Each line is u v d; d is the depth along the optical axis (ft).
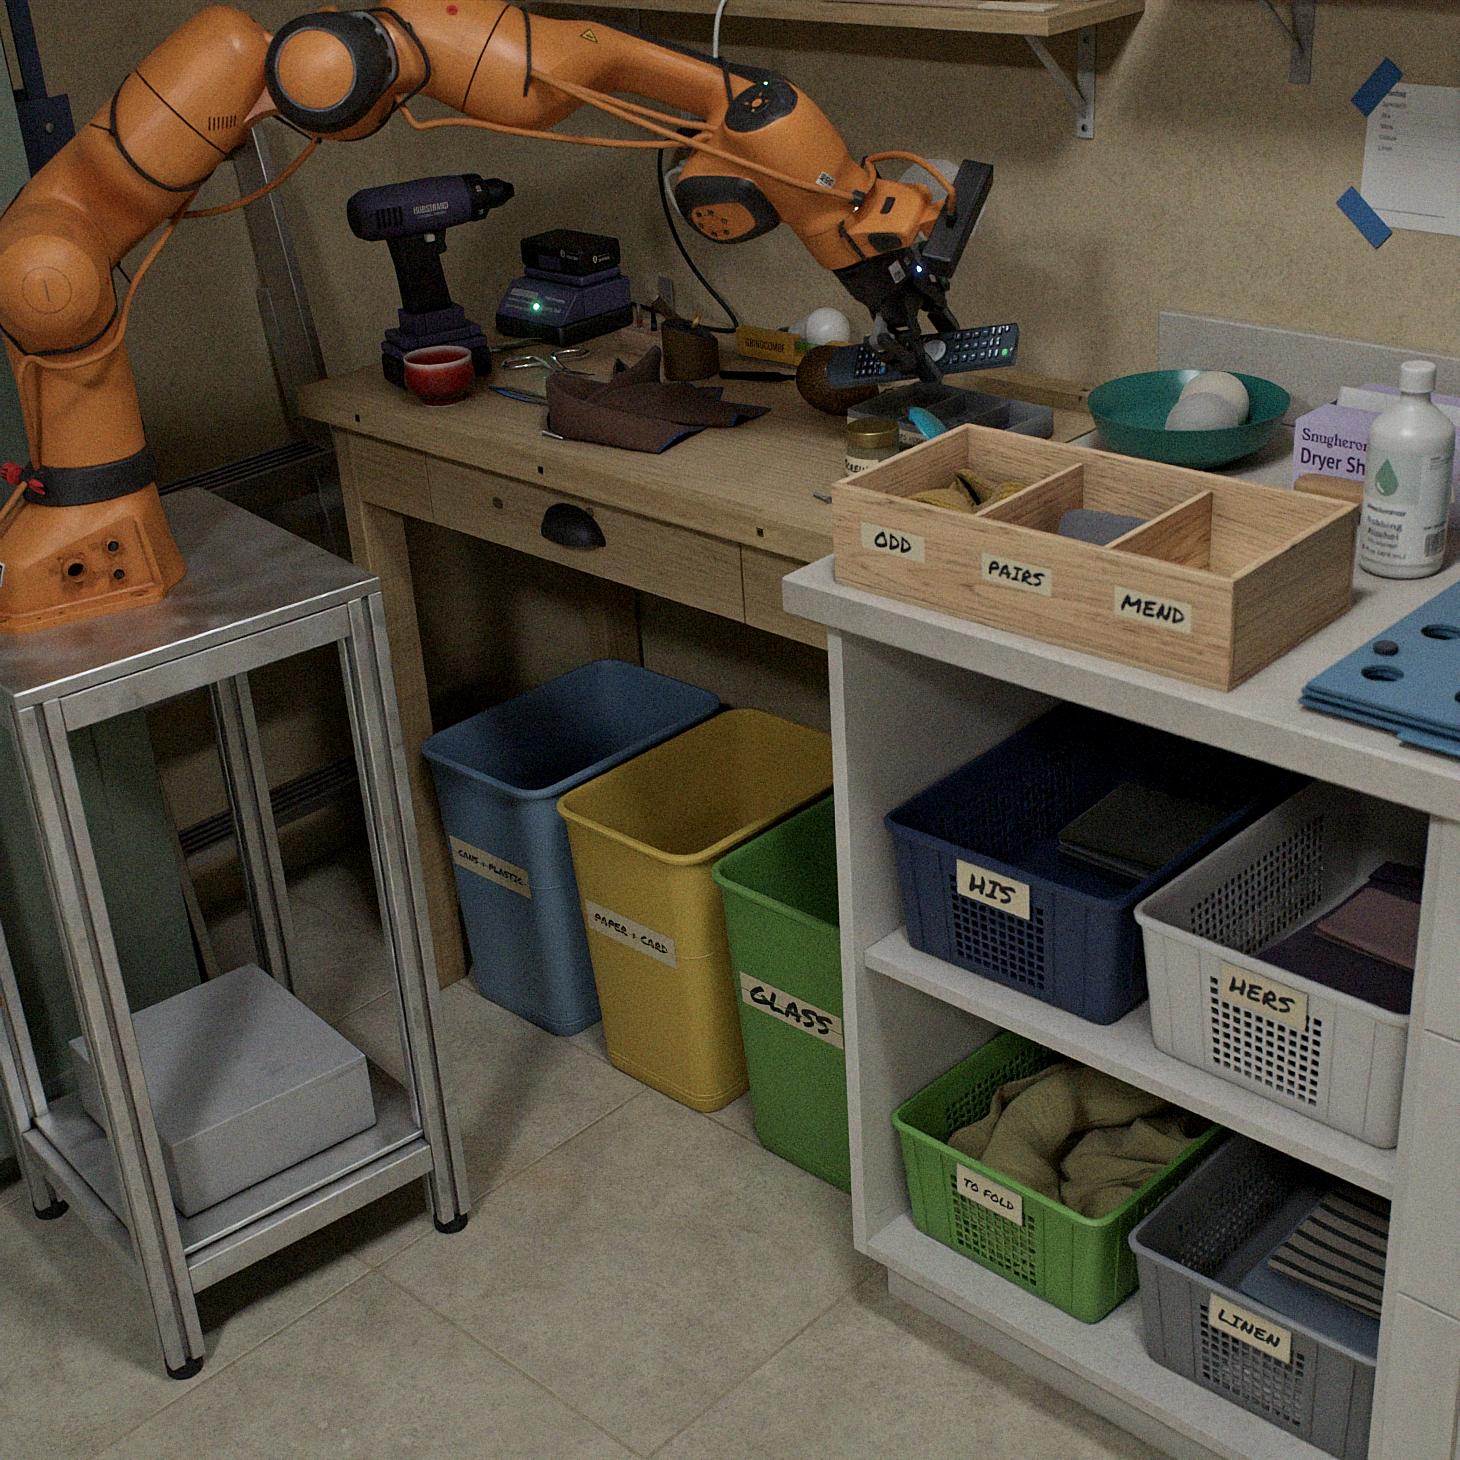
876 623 6.025
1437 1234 5.524
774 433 7.536
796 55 8.144
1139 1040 6.369
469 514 8.127
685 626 9.892
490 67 6.391
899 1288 7.691
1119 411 7.105
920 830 6.859
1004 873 6.394
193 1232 7.544
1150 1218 6.711
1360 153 6.683
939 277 6.942
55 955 8.308
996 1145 7.408
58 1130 8.148
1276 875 6.670
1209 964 5.986
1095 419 6.834
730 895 7.963
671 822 9.134
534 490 7.783
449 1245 8.138
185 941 8.724
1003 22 6.769
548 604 10.587
